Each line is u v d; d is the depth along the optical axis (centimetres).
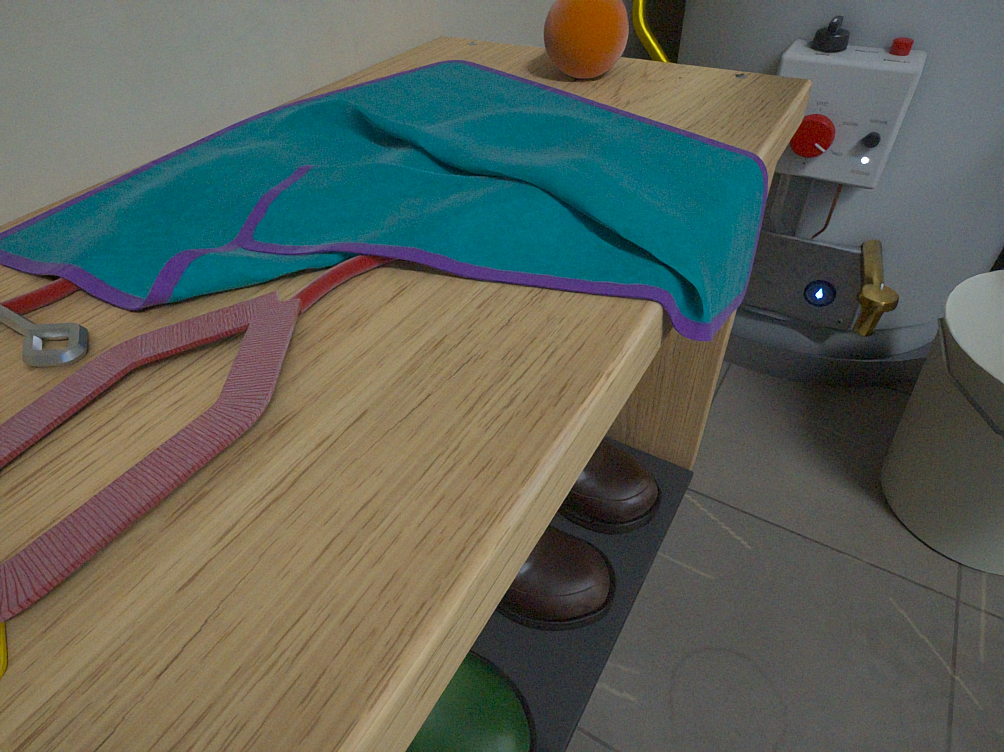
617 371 22.6
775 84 44.4
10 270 29.5
